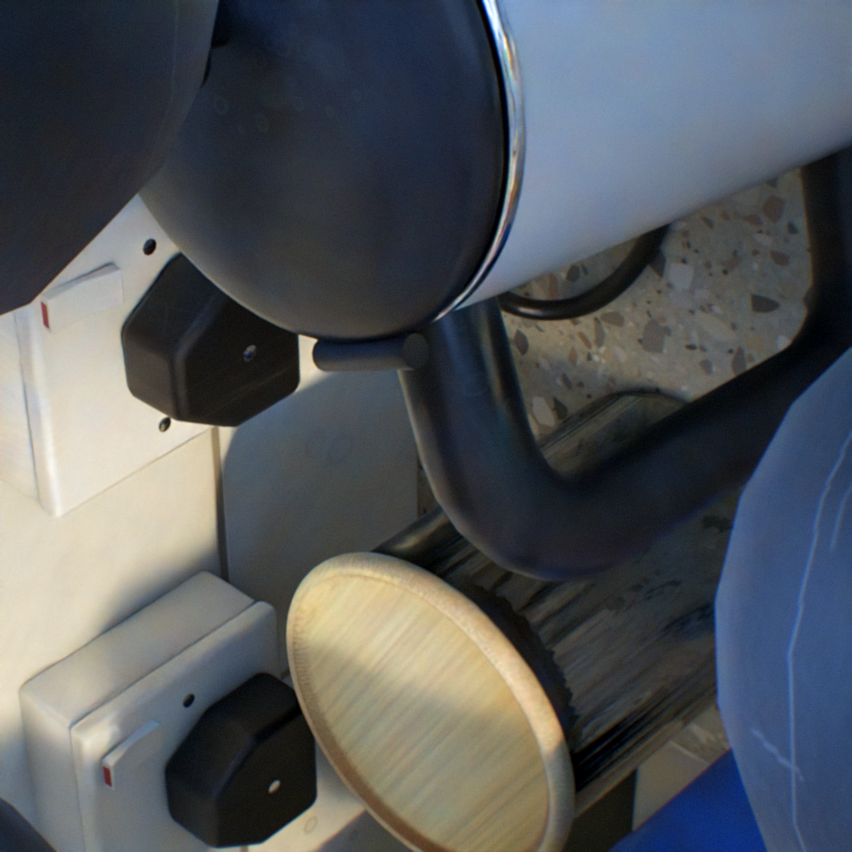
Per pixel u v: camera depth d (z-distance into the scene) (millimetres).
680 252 650
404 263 402
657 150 408
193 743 690
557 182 394
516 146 379
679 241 648
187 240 452
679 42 395
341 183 401
